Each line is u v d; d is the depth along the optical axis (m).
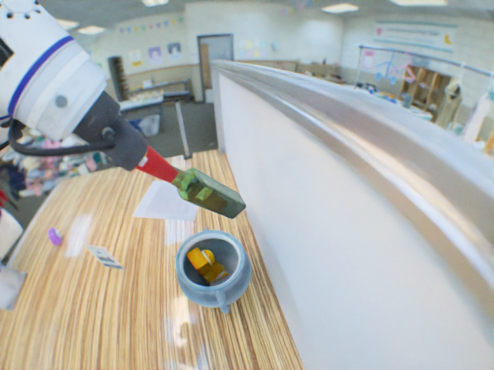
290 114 0.179
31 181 1.032
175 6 3.673
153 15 4.084
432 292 0.081
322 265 0.237
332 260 0.211
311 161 0.230
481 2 0.854
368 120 0.088
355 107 0.095
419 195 0.068
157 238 0.695
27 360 0.219
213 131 3.607
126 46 4.462
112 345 0.358
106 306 0.452
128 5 2.787
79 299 0.448
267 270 0.594
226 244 0.574
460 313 0.058
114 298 0.480
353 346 0.166
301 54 5.205
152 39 4.604
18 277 0.415
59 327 0.350
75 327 0.369
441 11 1.771
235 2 3.871
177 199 0.880
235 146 0.801
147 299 0.495
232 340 0.414
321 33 4.856
